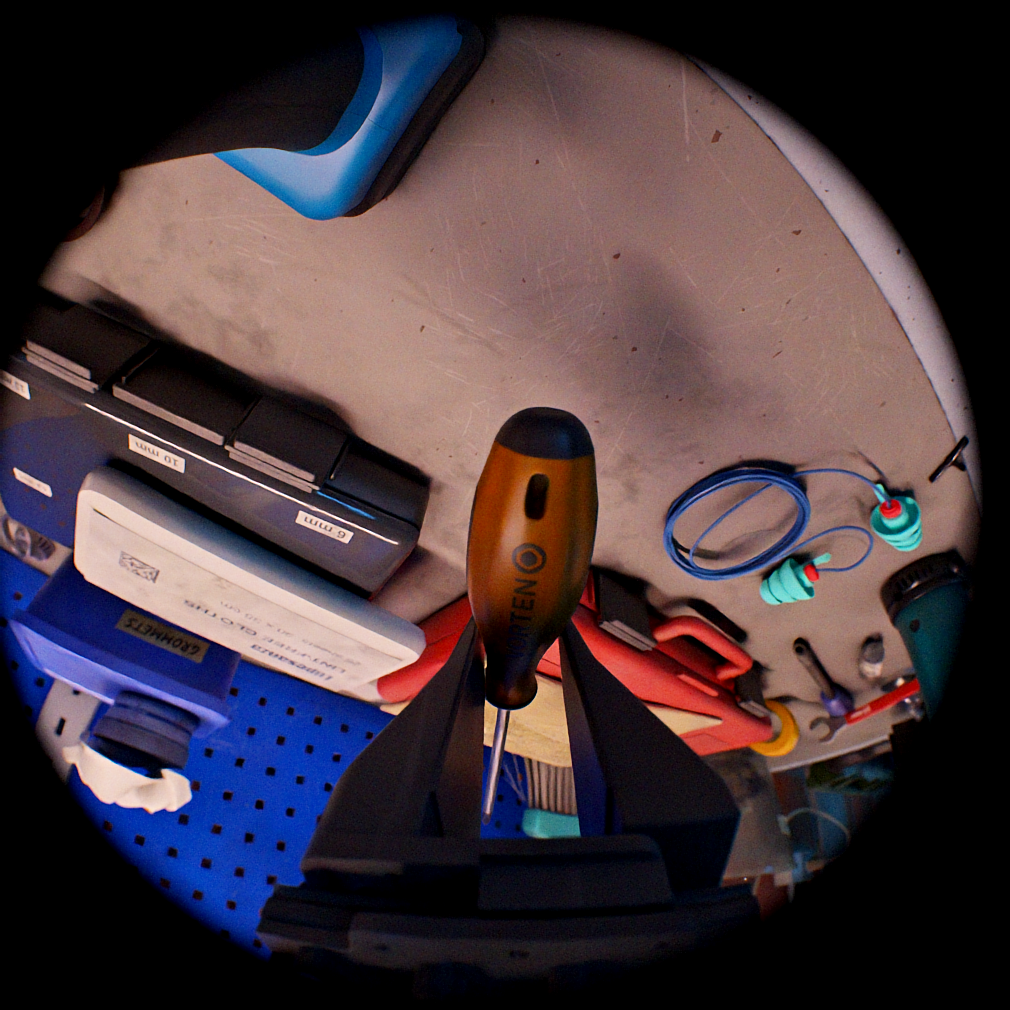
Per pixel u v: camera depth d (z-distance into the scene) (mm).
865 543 278
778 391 207
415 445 257
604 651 298
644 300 184
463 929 53
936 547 273
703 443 236
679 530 288
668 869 69
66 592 309
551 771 586
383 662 291
